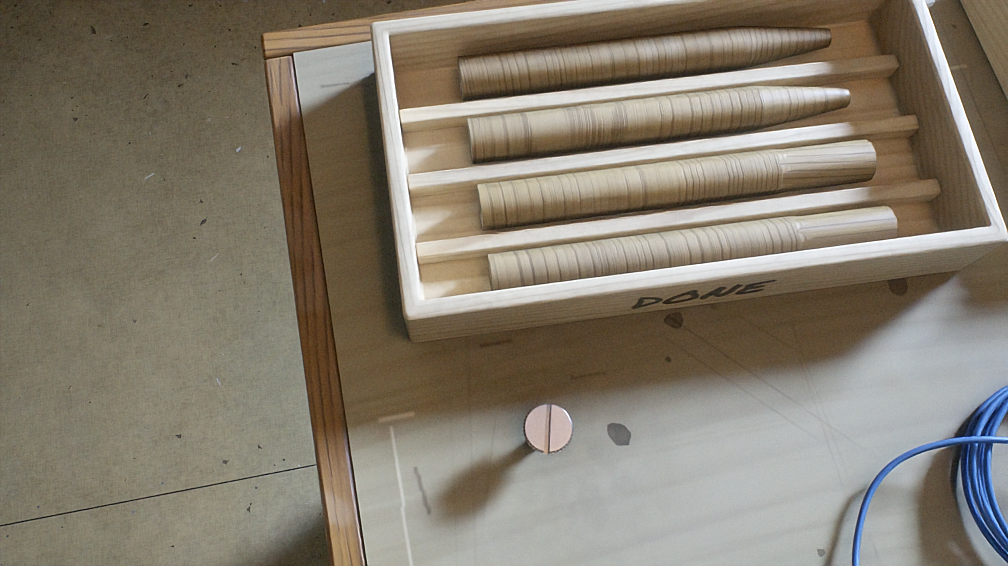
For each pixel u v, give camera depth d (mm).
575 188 287
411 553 268
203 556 1023
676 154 300
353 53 325
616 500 275
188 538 1029
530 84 305
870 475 279
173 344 1104
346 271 297
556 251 281
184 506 1041
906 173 309
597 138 298
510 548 269
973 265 303
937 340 294
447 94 314
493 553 269
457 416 282
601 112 297
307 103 318
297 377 1094
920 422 285
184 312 1118
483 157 297
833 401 287
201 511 1040
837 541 272
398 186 275
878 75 318
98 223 1154
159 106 1212
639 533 272
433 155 307
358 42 327
